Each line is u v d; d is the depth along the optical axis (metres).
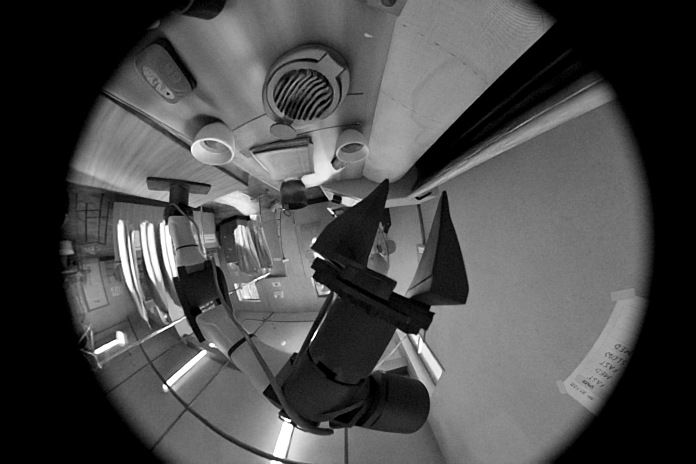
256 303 3.109
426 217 0.657
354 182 0.407
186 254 0.111
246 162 0.175
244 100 0.064
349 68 0.065
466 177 0.330
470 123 0.139
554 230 0.084
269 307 3.141
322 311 0.108
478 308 0.328
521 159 0.126
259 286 3.086
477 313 0.330
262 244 1.756
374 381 0.068
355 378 0.053
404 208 0.926
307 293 3.177
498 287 0.252
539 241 0.125
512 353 0.137
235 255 2.558
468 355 0.324
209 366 0.795
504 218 0.223
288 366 0.099
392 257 1.476
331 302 0.114
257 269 1.463
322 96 0.090
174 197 0.124
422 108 0.102
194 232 1.217
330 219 3.095
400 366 1.115
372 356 0.061
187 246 0.119
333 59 0.051
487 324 0.272
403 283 1.203
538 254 0.128
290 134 0.131
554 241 0.086
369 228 0.101
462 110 0.092
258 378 0.064
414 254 0.887
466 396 0.228
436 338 0.612
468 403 0.193
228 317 0.122
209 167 0.166
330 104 0.106
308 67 0.050
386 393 0.053
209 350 0.982
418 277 0.084
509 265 0.216
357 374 0.054
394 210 1.149
